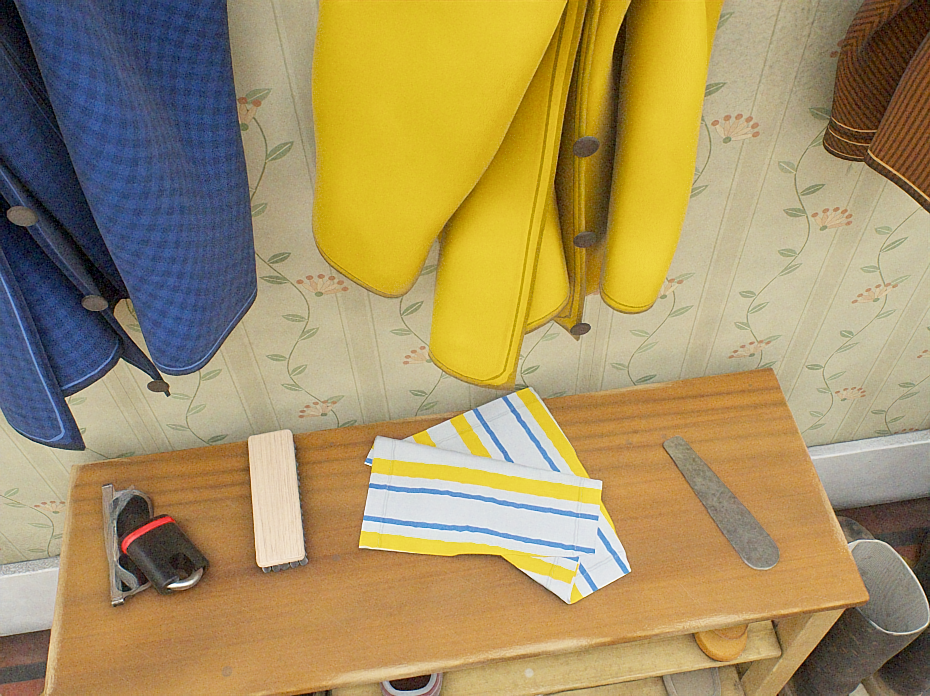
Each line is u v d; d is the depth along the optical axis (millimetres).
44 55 522
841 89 753
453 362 782
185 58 636
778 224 967
